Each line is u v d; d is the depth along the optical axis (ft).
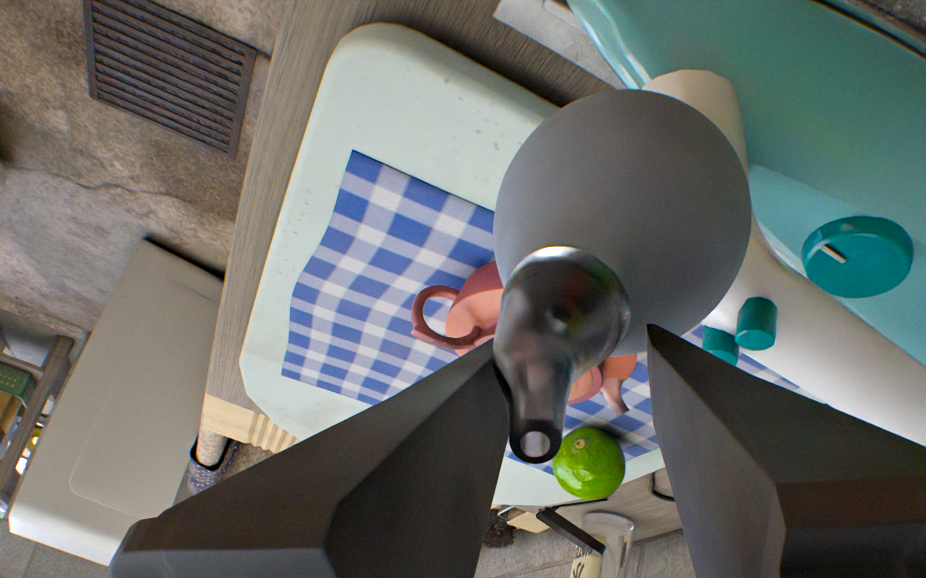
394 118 1.021
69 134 5.163
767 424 0.272
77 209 6.134
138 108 4.773
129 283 6.093
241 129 4.854
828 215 0.797
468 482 0.380
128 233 6.372
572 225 0.426
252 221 1.499
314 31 1.012
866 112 0.746
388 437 0.300
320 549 0.228
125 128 5.013
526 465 2.217
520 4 0.902
